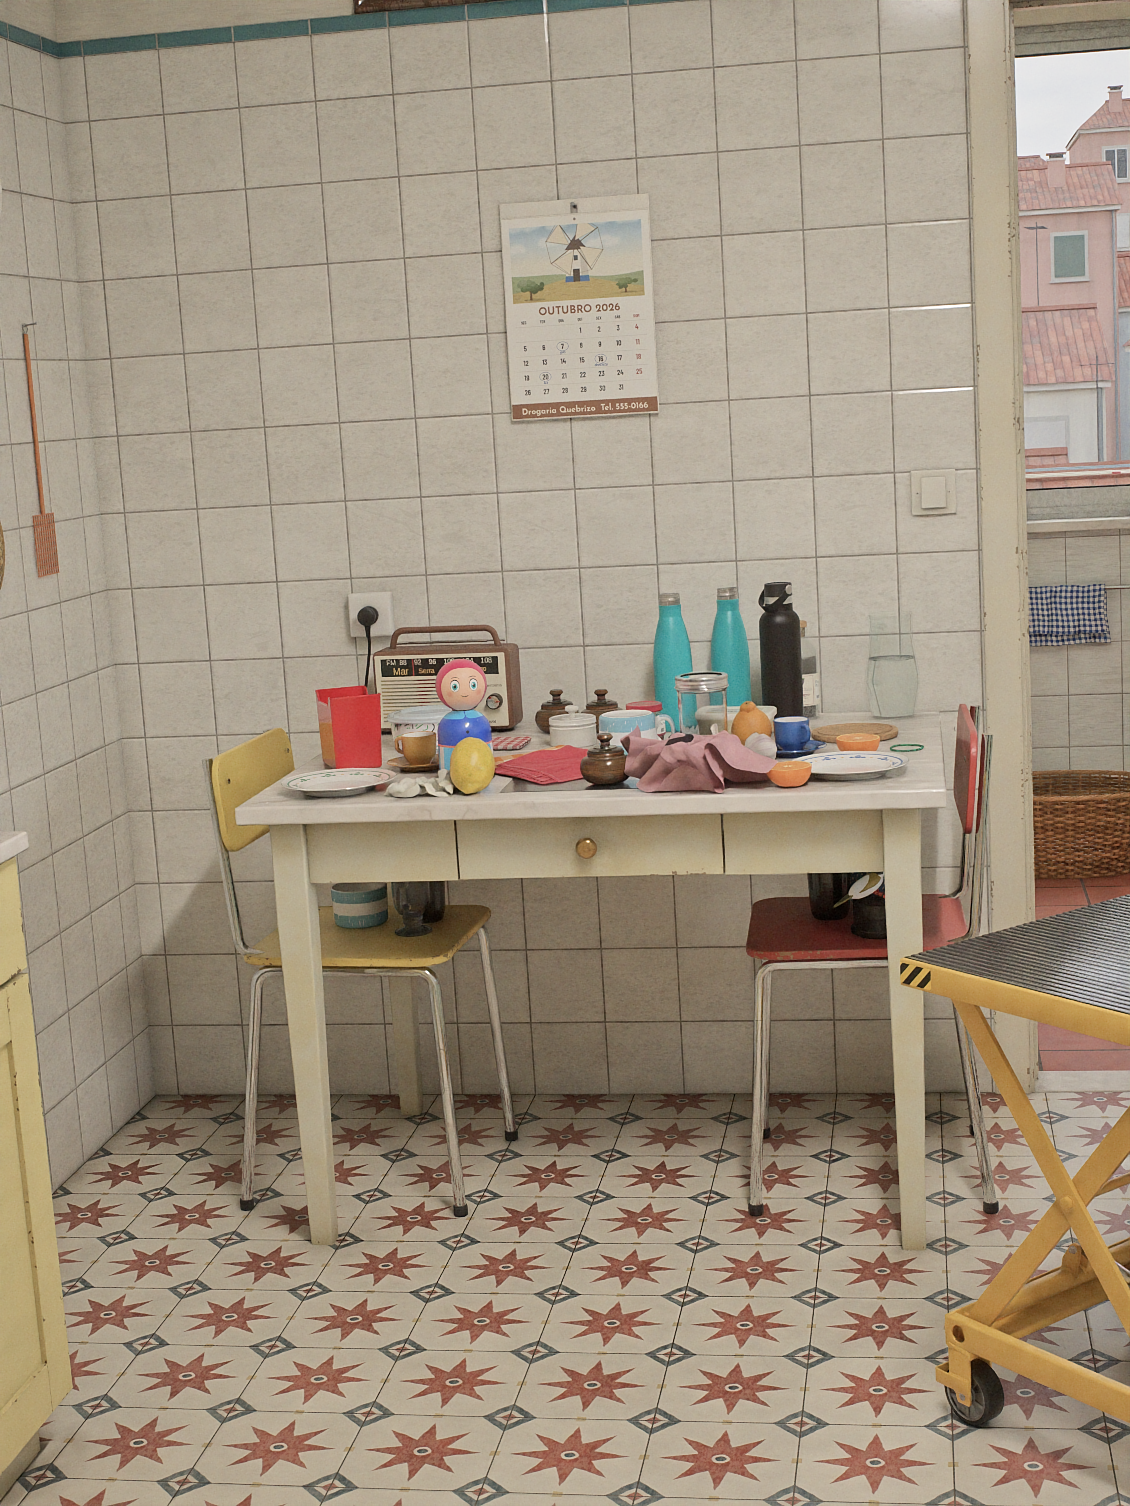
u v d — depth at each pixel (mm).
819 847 3284
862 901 3528
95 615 4121
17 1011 2731
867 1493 2637
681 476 3965
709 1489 2670
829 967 3474
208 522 4129
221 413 4086
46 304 3928
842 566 3946
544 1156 3881
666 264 3901
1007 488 3861
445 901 4187
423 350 4002
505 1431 2853
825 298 3866
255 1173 3880
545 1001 4190
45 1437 2909
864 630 3961
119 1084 4168
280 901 3424
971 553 3904
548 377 3959
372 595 4070
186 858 4259
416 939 3682
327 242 3995
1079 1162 3692
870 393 3883
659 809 3253
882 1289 3227
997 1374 2930
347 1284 3364
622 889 4124
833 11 3776
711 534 3975
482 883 4168
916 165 3799
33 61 3898
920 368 3861
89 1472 2804
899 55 3771
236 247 4025
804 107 3813
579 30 3853
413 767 3574
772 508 3948
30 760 3800
